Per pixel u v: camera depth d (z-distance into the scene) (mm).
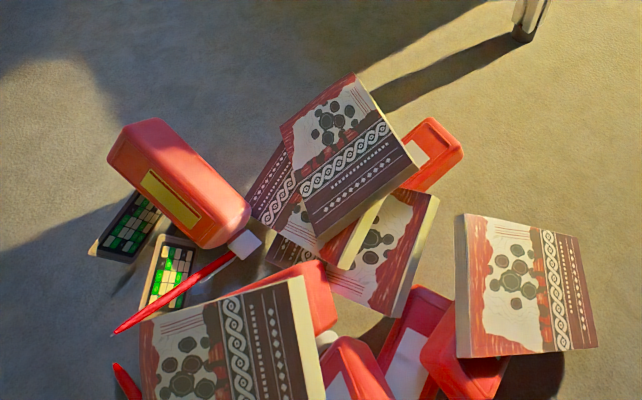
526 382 398
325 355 342
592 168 544
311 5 695
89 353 388
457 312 318
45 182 483
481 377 311
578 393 395
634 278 463
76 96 556
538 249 396
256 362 288
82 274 428
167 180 380
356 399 287
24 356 383
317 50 635
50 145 511
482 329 308
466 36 676
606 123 589
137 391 356
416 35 669
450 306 362
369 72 616
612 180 535
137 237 422
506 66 642
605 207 512
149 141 376
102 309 410
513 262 363
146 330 334
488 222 363
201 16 662
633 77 646
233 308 301
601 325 432
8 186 477
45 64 585
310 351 286
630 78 645
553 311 373
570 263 424
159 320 328
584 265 468
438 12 706
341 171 382
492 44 669
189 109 556
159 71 591
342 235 364
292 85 592
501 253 356
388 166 361
